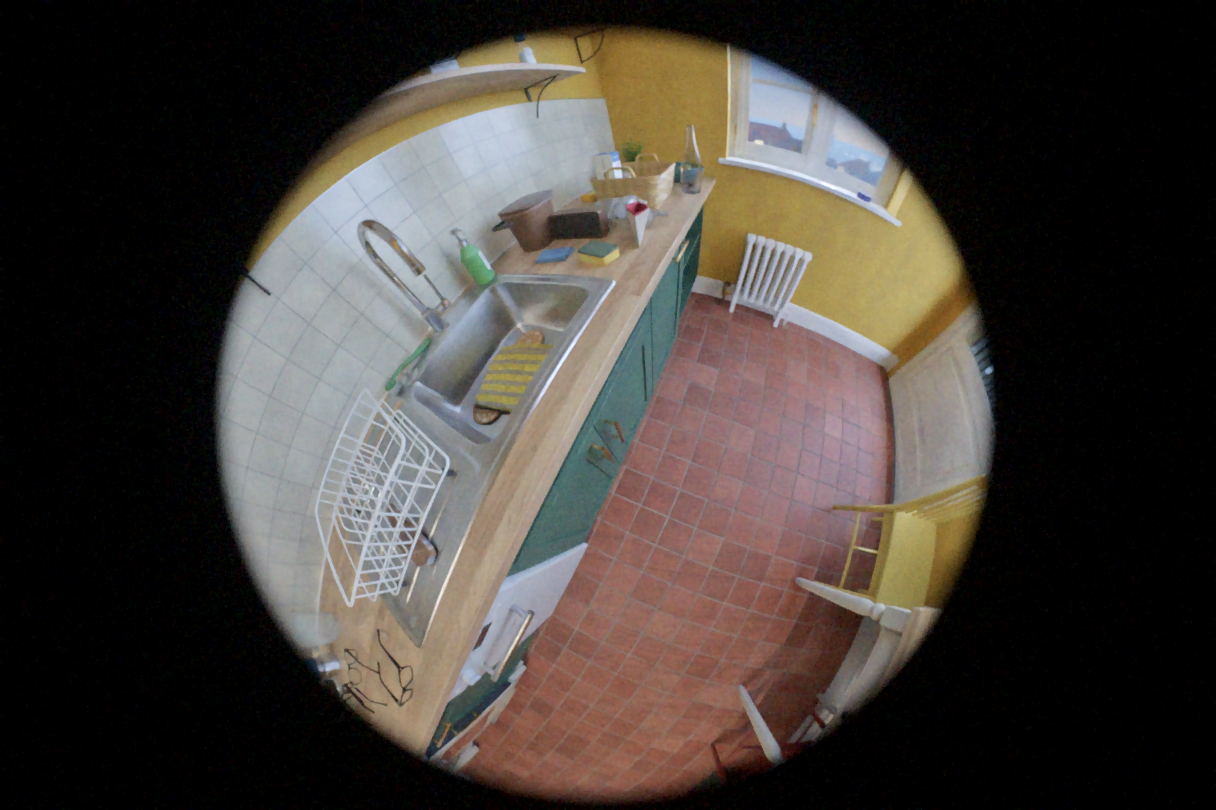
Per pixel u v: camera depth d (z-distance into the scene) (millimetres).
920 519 365
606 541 1069
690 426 1224
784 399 1166
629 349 596
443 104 190
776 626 693
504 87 241
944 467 400
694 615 831
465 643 230
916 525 366
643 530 1059
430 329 568
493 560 282
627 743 501
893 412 899
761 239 929
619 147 824
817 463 976
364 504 348
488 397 592
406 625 240
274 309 150
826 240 744
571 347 408
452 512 328
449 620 246
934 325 509
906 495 628
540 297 575
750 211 882
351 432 419
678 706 596
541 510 447
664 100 486
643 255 497
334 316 297
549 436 345
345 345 349
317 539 312
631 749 471
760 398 1199
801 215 724
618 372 580
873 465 855
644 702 642
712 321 1483
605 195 618
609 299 444
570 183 759
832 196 522
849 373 1110
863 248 616
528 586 480
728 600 826
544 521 475
